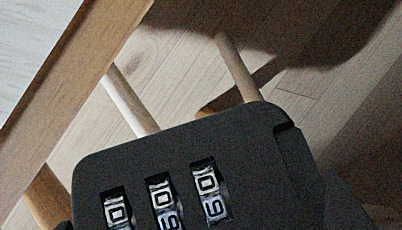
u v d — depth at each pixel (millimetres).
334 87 1851
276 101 1757
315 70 1765
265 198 143
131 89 1156
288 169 147
